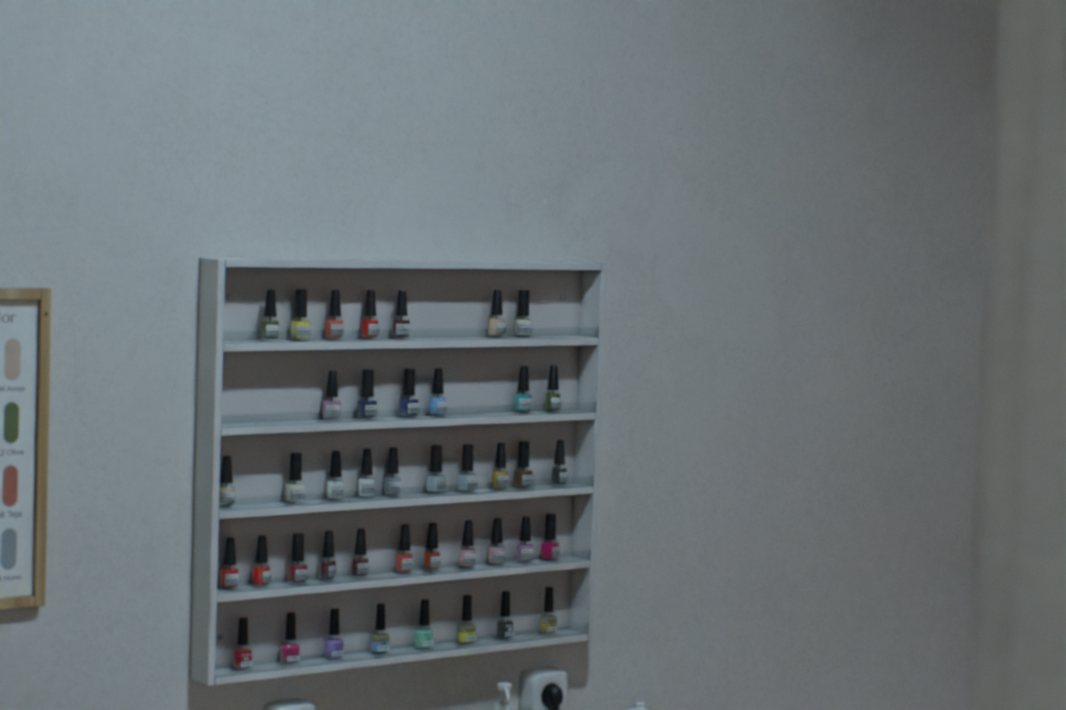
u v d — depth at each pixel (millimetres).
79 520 3335
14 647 3287
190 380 3431
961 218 4454
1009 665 902
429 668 3745
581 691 3948
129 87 3333
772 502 4196
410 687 3724
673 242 4001
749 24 4073
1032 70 889
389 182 3625
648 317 3979
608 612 3973
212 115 3421
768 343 4160
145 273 3371
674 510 4050
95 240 3318
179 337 3414
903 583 4429
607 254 3911
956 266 4455
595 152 3878
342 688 3642
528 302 3768
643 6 3919
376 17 3587
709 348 4072
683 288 4024
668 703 4075
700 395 4067
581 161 3861
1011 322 899
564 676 3874
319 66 3529
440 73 3670
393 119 3621
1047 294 870
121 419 3365
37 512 3275
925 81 4362
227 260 3388
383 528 3660
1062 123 863
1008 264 900
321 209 3551
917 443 4424
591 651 3956
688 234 4021
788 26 4132
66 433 3312
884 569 4394
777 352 4176
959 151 4436
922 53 4352
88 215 3308
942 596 4501
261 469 3512
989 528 909
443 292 3698
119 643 3391
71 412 3315
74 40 3274
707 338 4067
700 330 4056
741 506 4149
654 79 3947
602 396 3928
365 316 3609
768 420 4175
